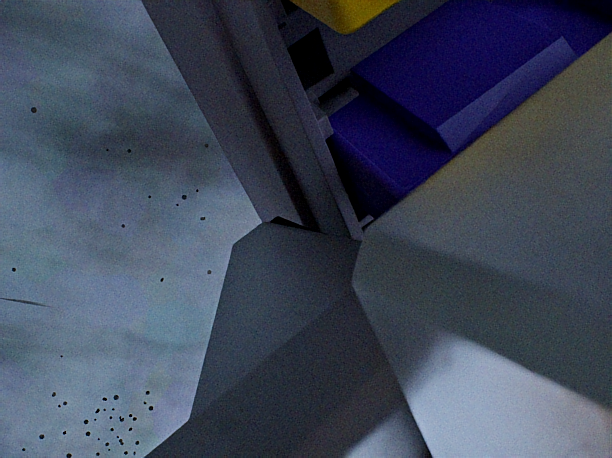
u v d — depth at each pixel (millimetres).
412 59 70
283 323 58
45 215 162
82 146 163
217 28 68
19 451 167
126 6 162
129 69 164
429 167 62
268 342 56
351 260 61
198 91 103
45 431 168
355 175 66
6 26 155
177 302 173
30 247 162
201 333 176
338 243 66
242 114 79
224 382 54
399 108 67
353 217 71
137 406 174
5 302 162
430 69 68
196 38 77
